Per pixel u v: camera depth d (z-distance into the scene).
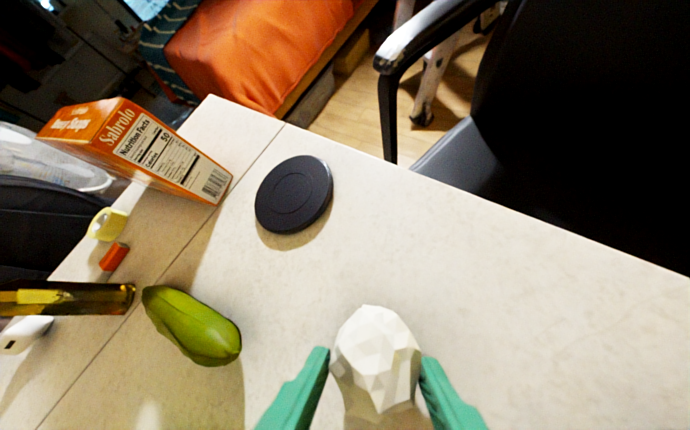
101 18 3.070
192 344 0.134
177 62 1.050
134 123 0.162
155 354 0.195
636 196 0.300
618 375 0.094
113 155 0.157
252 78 0.929
